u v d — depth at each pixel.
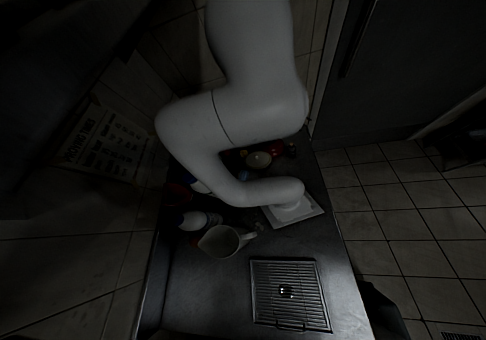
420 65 0.710
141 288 0.458
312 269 0.430
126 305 0.411
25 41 0.074
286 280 0.434
